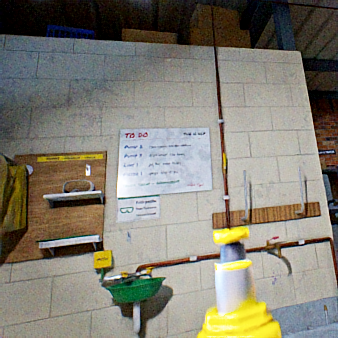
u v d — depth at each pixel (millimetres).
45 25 3818
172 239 2162
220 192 2362
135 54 2537
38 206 1989
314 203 2524
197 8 3248
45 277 1894
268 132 2645
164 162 2307
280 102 2777
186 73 2610
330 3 4087
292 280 2299
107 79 2404
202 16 3221
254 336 321
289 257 2348
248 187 2437
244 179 2248
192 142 2417
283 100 2793
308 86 6501
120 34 4154
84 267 1966
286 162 2600
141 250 2086
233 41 3210
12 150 2066
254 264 2260
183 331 2003
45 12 3616
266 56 2899
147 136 2334
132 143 2287
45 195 1853
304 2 4005
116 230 2083
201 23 3187
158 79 2522
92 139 2229
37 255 1904
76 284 1926
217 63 2726
